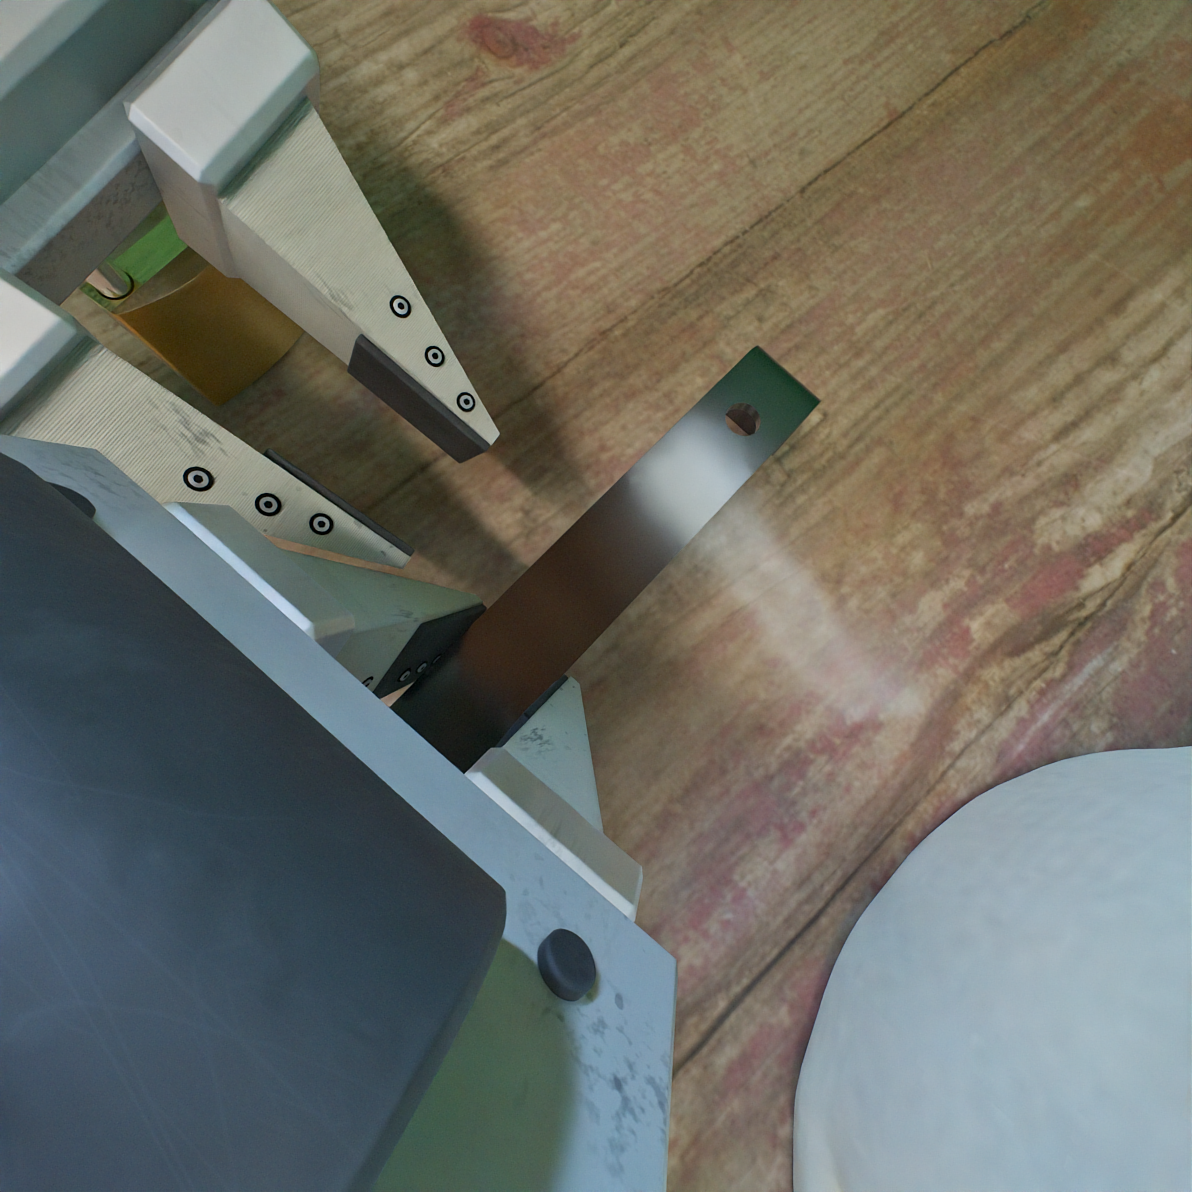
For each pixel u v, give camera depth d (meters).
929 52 0.230
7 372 0.076
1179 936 0.099
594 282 0.198
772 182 0.213
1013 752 0.181
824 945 0.165
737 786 0.171
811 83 0.222
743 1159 0.153
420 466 0.180
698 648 0.178
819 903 0.167
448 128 0.204
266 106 0.086
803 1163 0.142
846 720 0.178
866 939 0.153
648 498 0.144
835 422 0.197
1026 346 0.210
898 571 0.189
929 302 0.209
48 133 0.080
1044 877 0.126
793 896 0.167
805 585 0.185
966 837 0.154
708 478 0.147
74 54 0.076
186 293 0.144
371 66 0.205
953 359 0.206
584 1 0.219
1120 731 0.186
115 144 0.086
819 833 0.171
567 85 0.212
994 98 0.229
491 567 0.176
